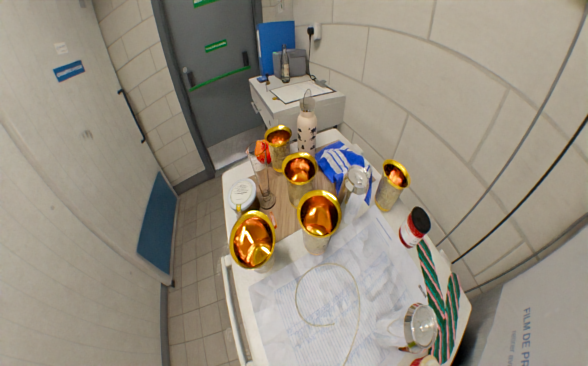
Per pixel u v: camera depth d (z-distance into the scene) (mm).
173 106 1080
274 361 200
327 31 606
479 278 192
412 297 234
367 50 450
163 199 1186
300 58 813
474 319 146
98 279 307
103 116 453
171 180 1455
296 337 227
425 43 243
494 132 134
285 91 694
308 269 309
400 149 461
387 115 476
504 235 125
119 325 339
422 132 354
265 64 893
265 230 291
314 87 721
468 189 232
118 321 344
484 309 130
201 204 1514
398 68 362
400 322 147
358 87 570
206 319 841
